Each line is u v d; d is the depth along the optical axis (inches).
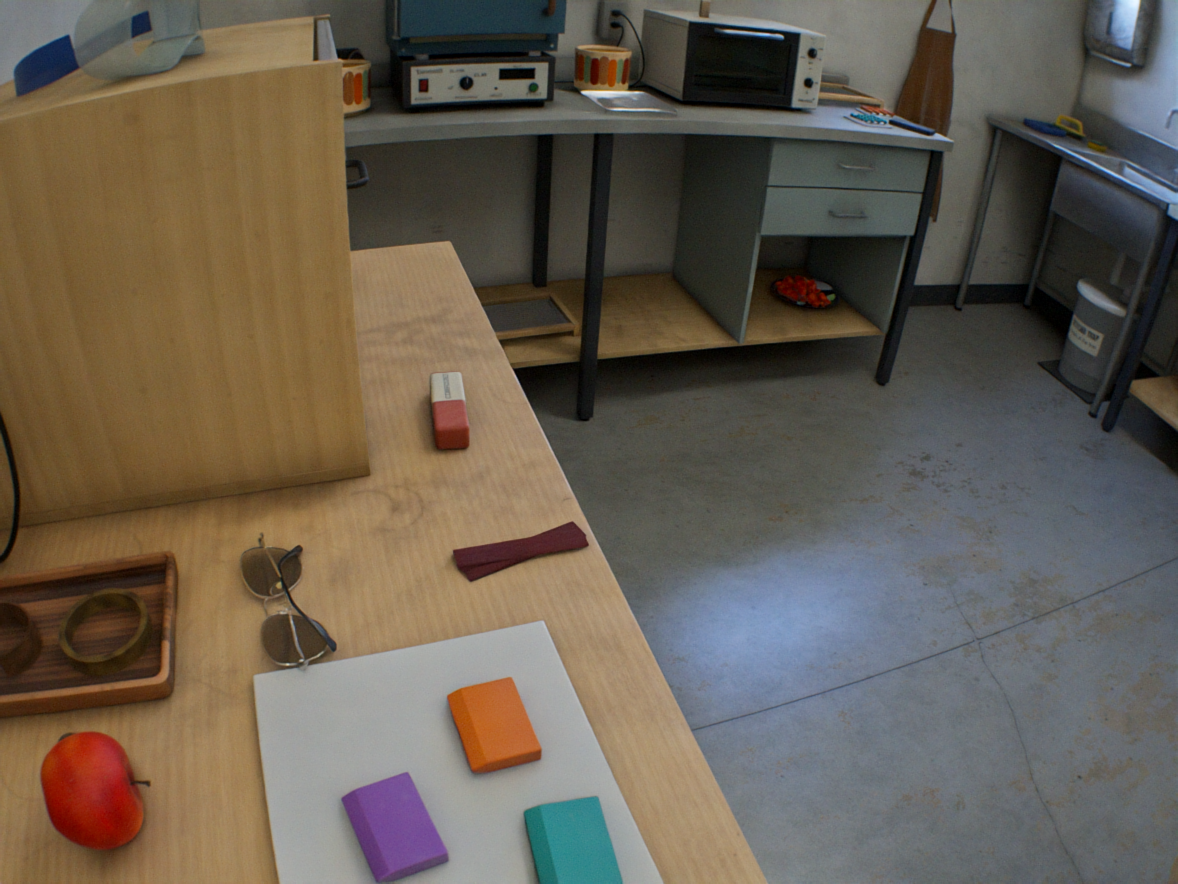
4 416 20.66
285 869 14.97
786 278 110.34
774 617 71.26
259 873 15.04
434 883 15.17
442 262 41.50
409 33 65.87
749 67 90.96
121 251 19.46
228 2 73.90
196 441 23.66
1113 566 78.42
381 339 34.30
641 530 80.01
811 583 75.03
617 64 81.20
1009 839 51.98
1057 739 59.62
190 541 23.32
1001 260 131.67
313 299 22.39
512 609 22.19
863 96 97.50
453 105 75.92
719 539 79.54
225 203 19.84
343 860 15.36
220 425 23.65
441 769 17.54
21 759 16.09
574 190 101.85
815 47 80.71
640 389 101.67
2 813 14.73
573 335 94.89
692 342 95.79
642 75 87.83
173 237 19.83
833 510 84.23
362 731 18.18
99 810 13.61
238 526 24.07
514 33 68.90
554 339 94.23
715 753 59.21
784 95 83.48
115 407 22.00
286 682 19.11
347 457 25.86
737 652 67.73
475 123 69.53
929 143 84.82
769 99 83.17
